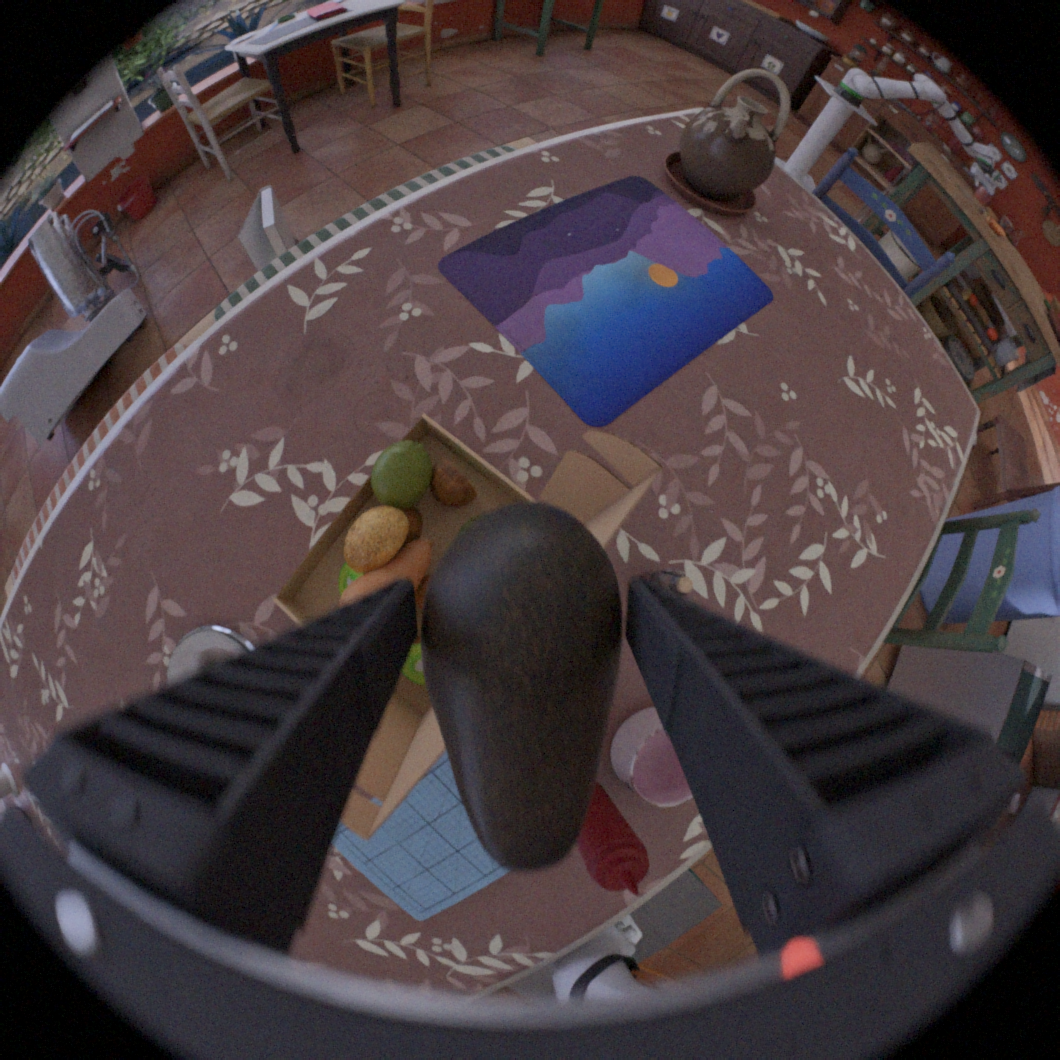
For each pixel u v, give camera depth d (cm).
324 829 5.8
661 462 54.5
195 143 116.6
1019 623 136.6
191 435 48.9
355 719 8.0
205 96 101.6
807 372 59.8
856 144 179.6
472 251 56.6
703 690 7.5
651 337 57.1
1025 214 91.0
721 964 109.5
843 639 53.5
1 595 97.3
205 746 5.1
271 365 51.4
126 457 46.9
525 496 47.4
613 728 49.2
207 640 44.8
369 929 41.4
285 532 48.7
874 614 54.5
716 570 53.3
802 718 6.1
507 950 42.5
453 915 43.2
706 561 53.3
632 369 55.9
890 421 61.0
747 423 56.9
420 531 49.4
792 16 111.8
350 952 40.1
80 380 92.2
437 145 149.6
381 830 44.2
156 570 45.8
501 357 54.5
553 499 40.7
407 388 52.7
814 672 7.0
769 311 60.8
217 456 49.0
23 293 94.3
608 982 37.2
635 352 56.4
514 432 53.2
